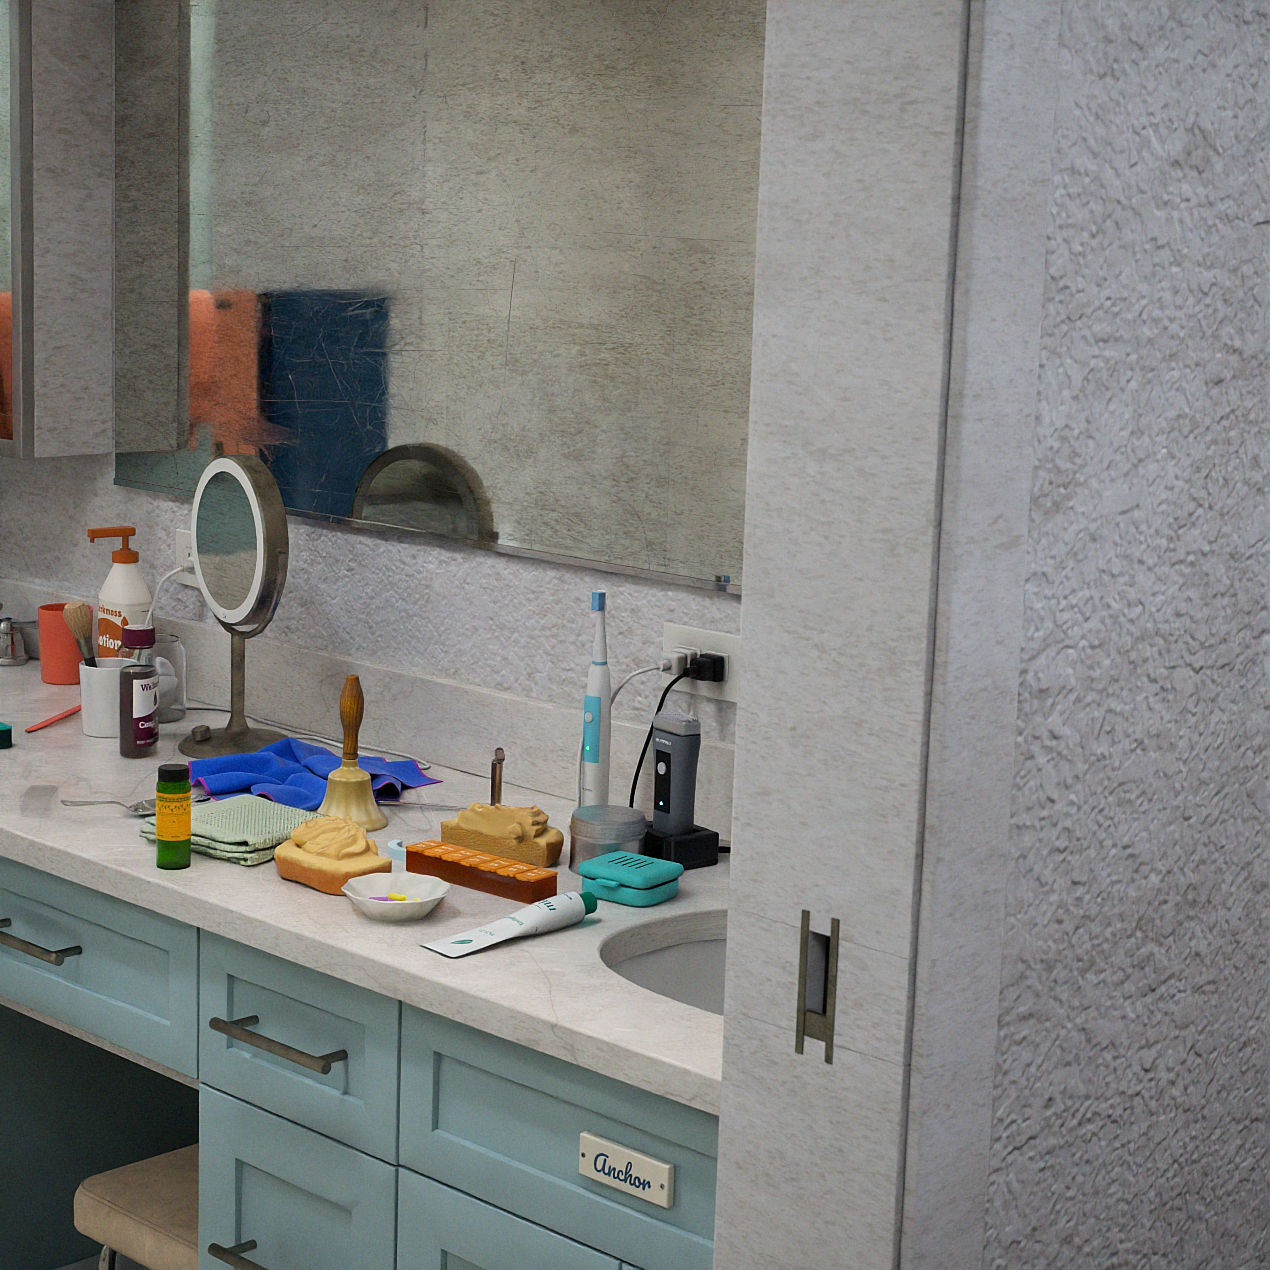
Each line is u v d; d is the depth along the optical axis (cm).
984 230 144.5
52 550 343.0
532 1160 209.3
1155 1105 176.8
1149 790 169.9
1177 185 161.5
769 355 154.5
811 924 156.8
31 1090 290.4
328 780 260.1
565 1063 204.3
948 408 146.2
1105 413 159.1
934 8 143.4
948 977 152.9
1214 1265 186.9
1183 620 170.0
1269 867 184.3
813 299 151.6
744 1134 162.6
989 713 152.0
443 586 288.8
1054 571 157.4
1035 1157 165.9
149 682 286.4
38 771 279.6
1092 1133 170.9
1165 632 168.5
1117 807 167.2
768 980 159.8
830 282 150.6
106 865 243.0
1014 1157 163.9
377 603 297.2
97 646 334.3
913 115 145.1
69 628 294.5
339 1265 228.8
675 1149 197.6
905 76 145.3
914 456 147.6
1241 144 166.6
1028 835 159.6
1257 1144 189.2
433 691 288.7
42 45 314.2
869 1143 155.4
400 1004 218.3
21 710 311.2
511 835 246.4
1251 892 182.8
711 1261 195.2
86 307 324.6
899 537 149.0
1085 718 162.6
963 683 149.5
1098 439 159.0
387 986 215.4
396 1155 220.6
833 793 154.5
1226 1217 187.2
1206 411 168.3
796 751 156.2
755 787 158.9
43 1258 295.2
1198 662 172.3
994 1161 162.2
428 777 282.7
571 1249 206.1
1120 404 160.3
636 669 269.0
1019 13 144.0
